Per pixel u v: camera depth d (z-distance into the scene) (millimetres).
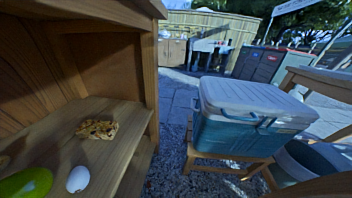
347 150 436
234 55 2835
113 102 471
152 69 345
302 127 278
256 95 336
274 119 264
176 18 2494
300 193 307
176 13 2429
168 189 511
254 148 375
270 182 436
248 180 558
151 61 329
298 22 11746
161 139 802
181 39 2317
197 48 2337
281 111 263
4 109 245
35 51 290
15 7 183
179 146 759
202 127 352
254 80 1666
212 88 353
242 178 541
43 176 156
